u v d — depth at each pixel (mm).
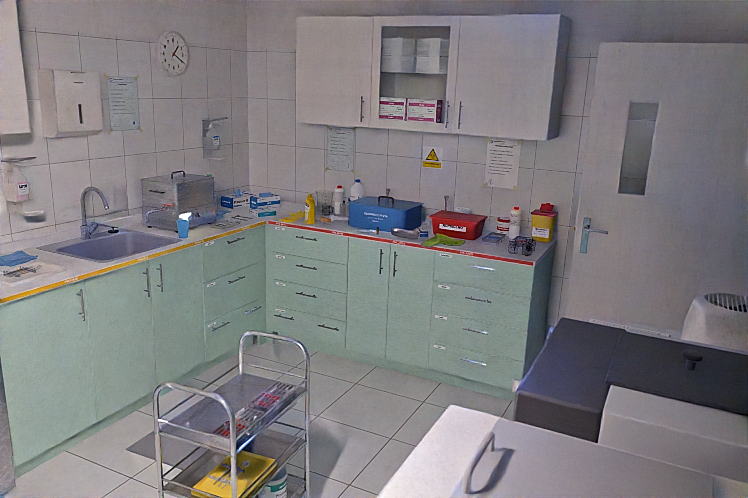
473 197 4085
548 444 851
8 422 2684
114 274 3115
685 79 3218
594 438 1005
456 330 3726
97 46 3482
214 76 4349
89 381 3077
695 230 3357
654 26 3416
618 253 3548
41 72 3170
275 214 4260
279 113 4612
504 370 3643
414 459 826
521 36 3414
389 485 771
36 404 2831
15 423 2752
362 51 3851
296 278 4173
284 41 4466
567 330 1311
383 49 3839
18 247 3223
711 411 1001
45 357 2836
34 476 2887
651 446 966
